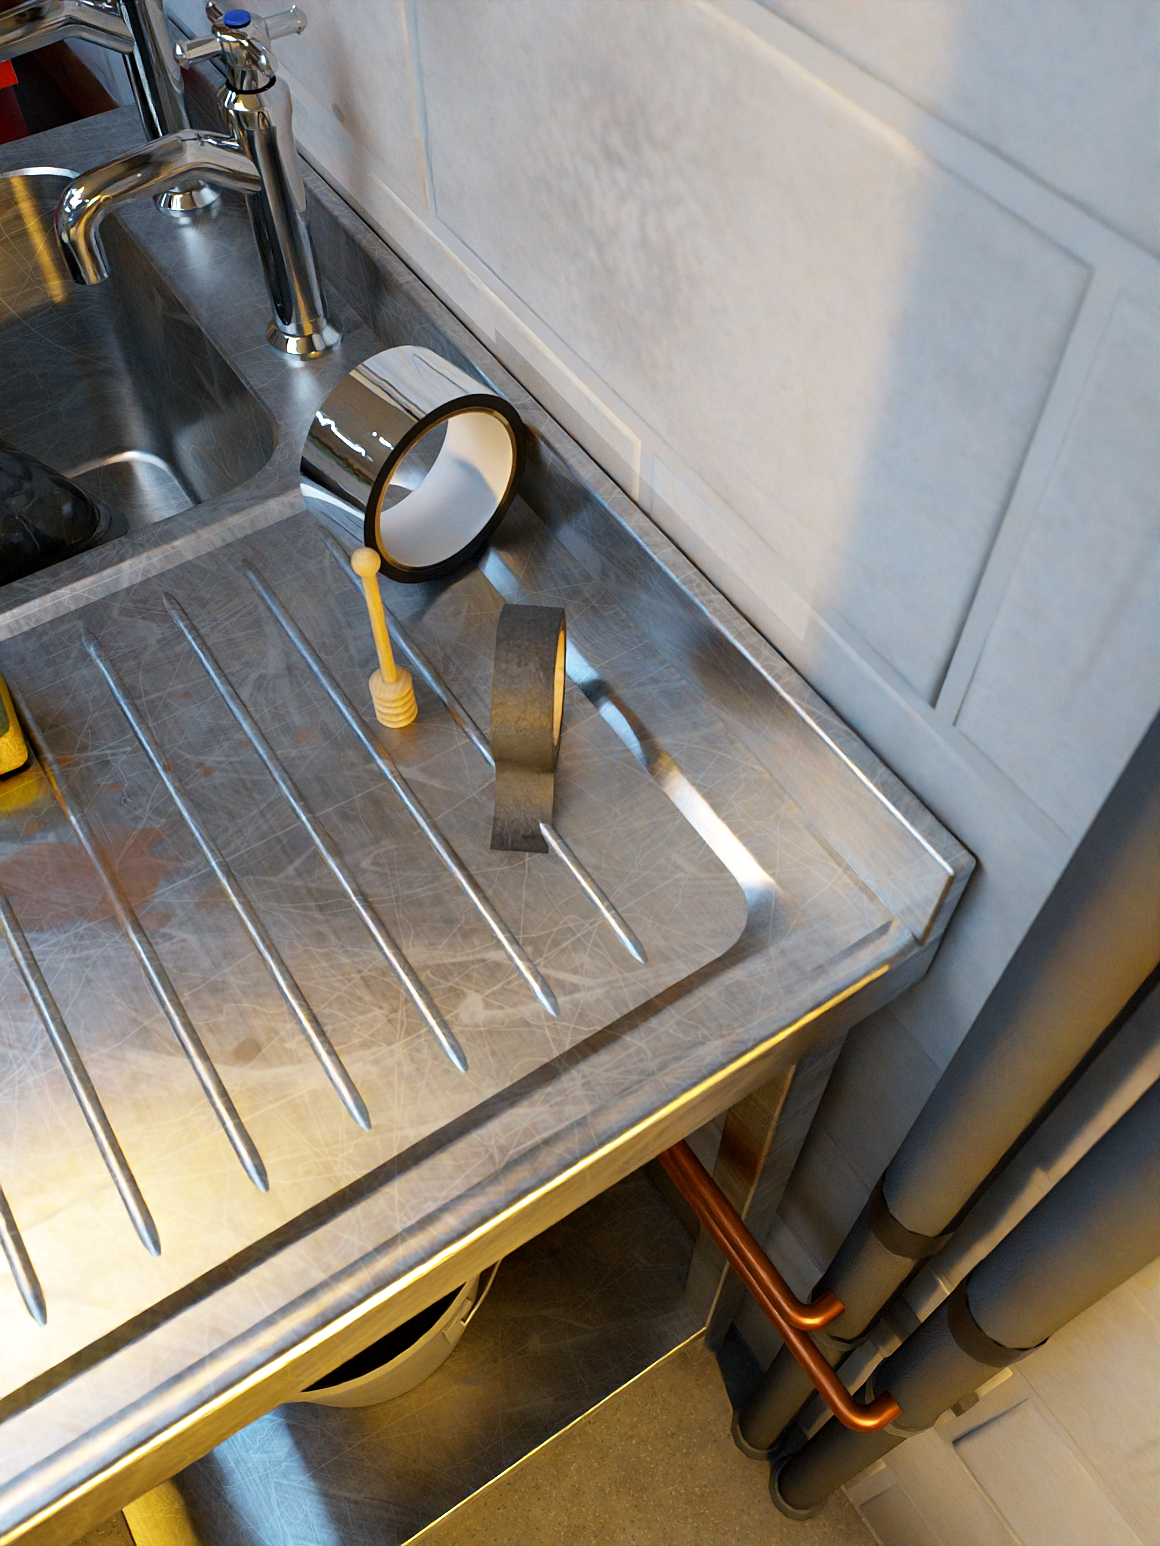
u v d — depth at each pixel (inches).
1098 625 15.59
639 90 18.55
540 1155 19.86
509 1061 21.05
